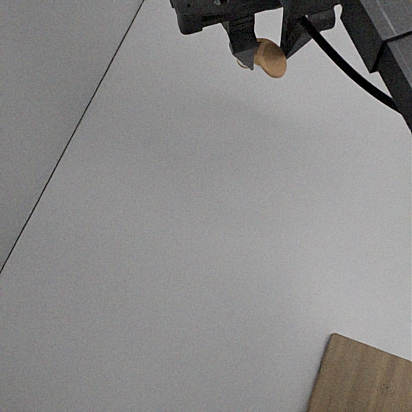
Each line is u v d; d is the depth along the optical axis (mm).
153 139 698
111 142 699
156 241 654
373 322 613
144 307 630
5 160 582
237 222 658
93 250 654
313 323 616
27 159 623
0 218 612
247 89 715
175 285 636
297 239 648
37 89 594
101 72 722
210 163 684
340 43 732
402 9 258
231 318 621
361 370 582
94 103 719
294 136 691
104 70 729
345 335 610
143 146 695
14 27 521
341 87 710
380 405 570
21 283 645
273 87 715
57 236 662
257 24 747
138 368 608
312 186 668
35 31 555
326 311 619
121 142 699
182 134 699
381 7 259
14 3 509
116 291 637
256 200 666
